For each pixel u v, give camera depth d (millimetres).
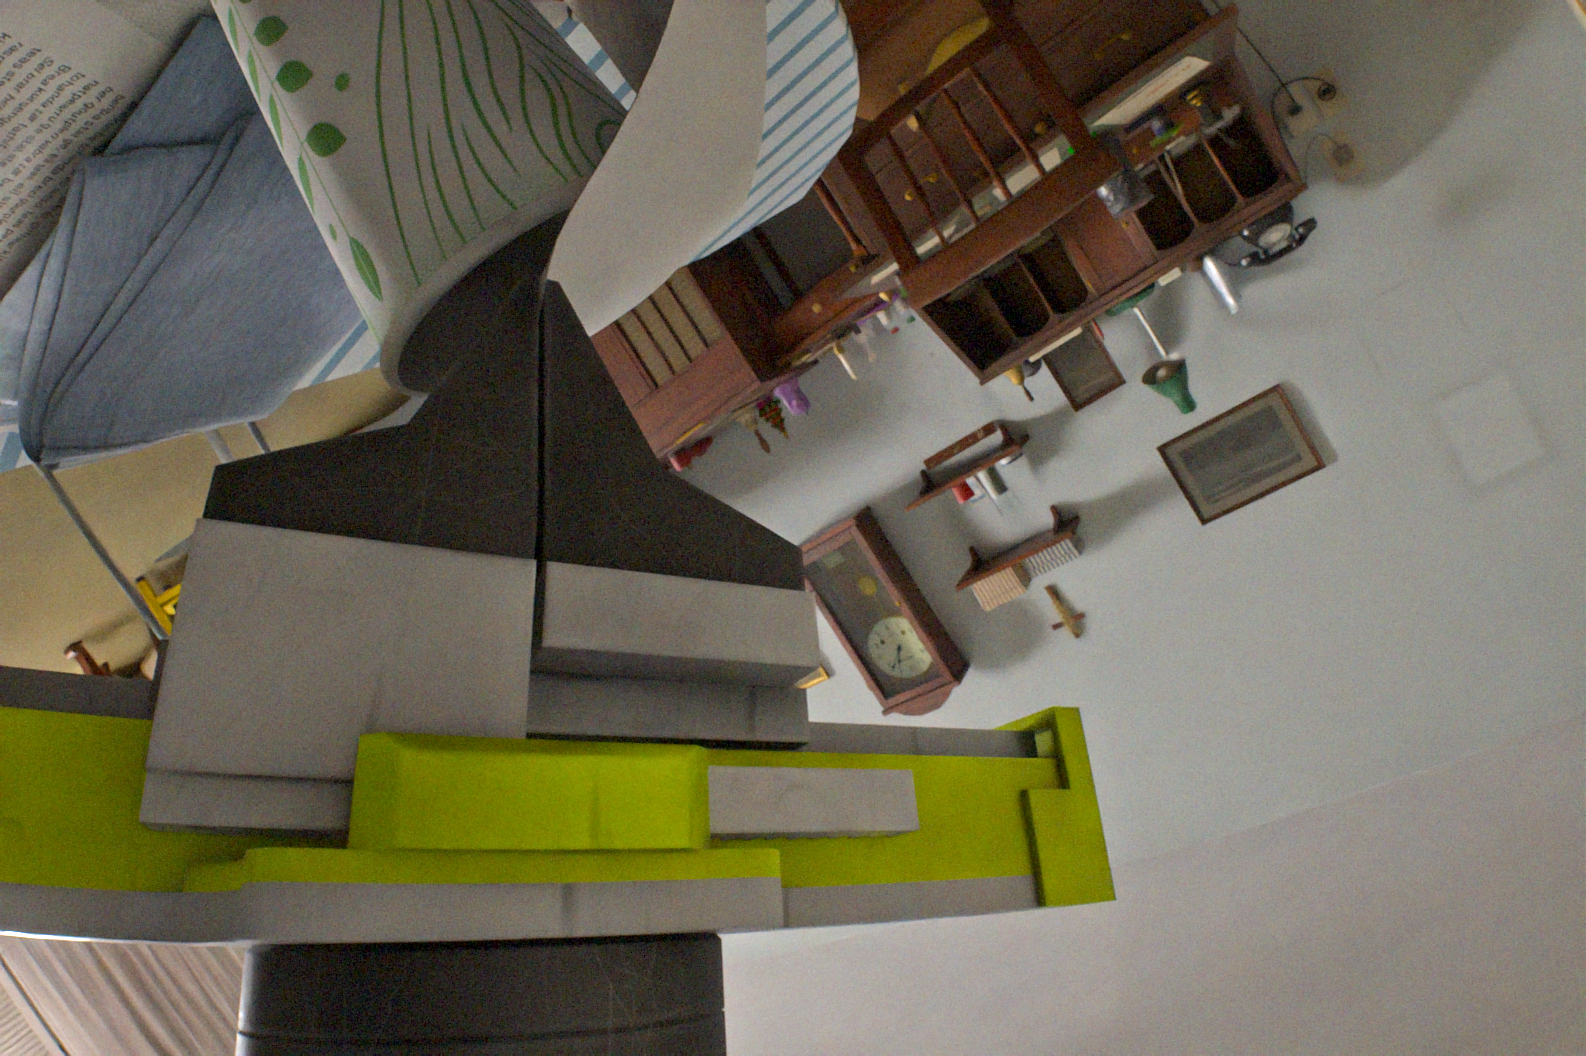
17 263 222
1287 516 2449
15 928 76
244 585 90
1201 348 2405
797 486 3061
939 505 2869
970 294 2600
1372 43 2002
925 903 123
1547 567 2198
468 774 82
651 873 88
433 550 102
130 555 2919
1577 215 1927
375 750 81
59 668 3527
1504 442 2157
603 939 86
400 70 154
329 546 96
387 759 80
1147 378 2224
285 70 159
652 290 212
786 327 2489
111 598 3183
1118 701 2833
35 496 2102
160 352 283
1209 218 2279
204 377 316
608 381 136
